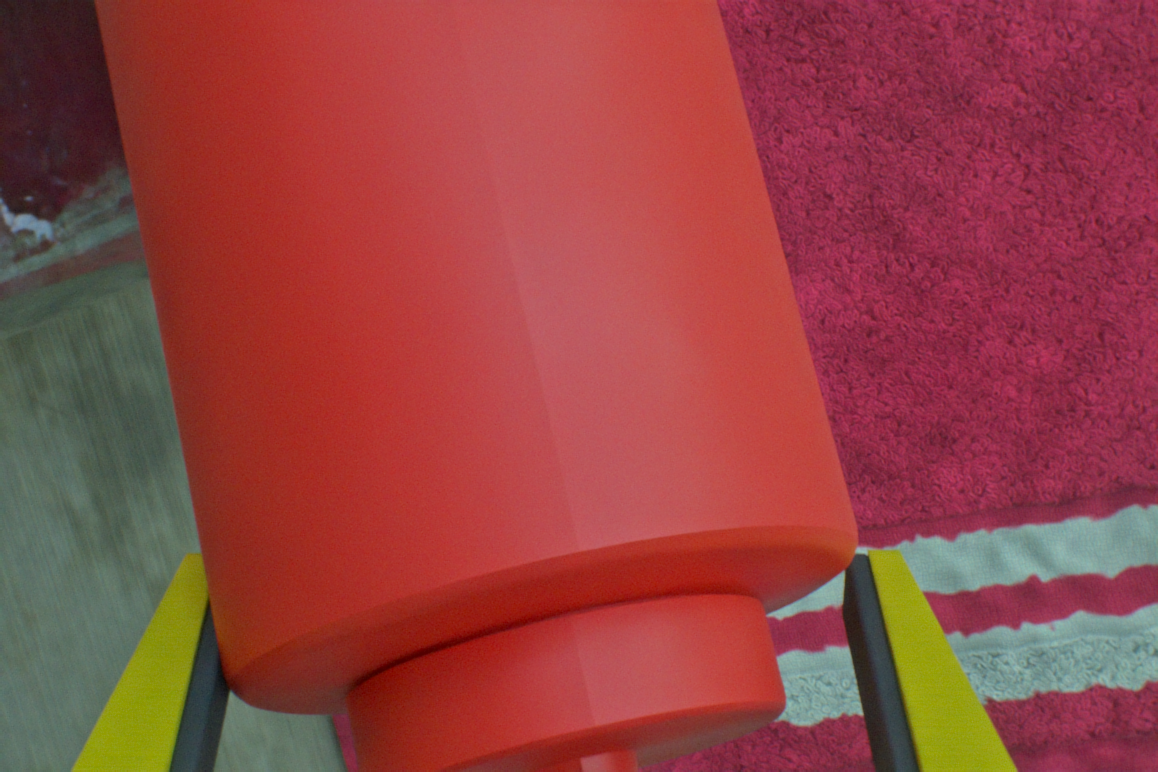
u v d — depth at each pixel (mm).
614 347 169
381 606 165
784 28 476
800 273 491
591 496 164
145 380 548
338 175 172
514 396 166
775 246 188
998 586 499
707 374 172
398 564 165
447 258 169
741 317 177
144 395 549
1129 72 460
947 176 476
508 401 166
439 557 164
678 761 533
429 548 164
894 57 472
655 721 171
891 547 503
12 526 570
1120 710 500
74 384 553
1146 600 491
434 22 174
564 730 169
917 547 501
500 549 163
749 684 177
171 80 183
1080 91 464
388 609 165
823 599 511
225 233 177
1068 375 481
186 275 182
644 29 181
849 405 496
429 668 173
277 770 571
